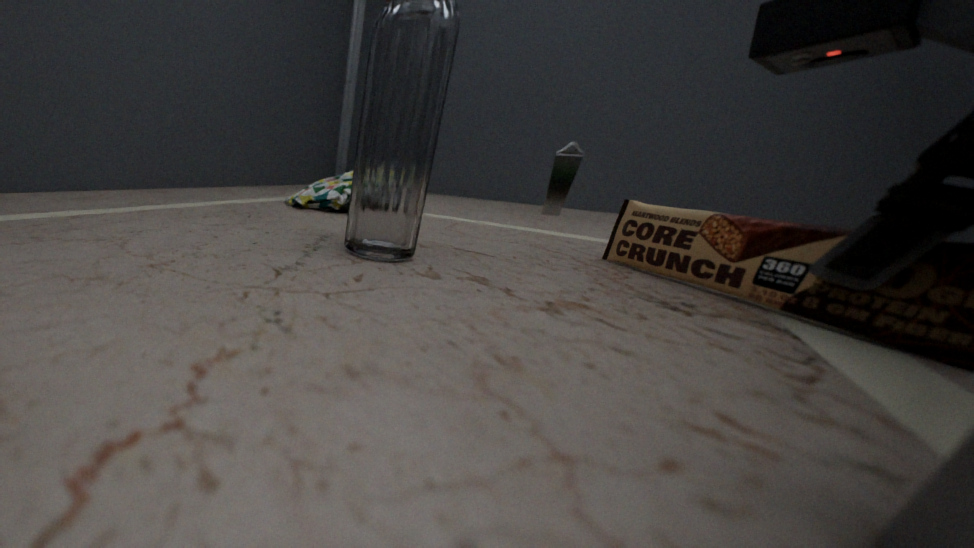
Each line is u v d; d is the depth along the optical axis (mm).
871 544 78
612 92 725
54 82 570
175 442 96
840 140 553
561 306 209
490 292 226
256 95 885
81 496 79
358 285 226
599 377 137
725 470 96
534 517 80
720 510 84
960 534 66
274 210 531
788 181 594
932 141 502
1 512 75
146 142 708
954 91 486
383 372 133
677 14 646
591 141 761
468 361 144
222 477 86
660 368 146
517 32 819
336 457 94
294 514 78
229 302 189
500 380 132
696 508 85
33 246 273
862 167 544
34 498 78
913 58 501
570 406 119
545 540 75
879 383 144
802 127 575
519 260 312
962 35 158
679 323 194
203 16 727
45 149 584
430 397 120
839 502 88
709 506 85
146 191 690
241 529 74
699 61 638
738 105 616
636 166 719
